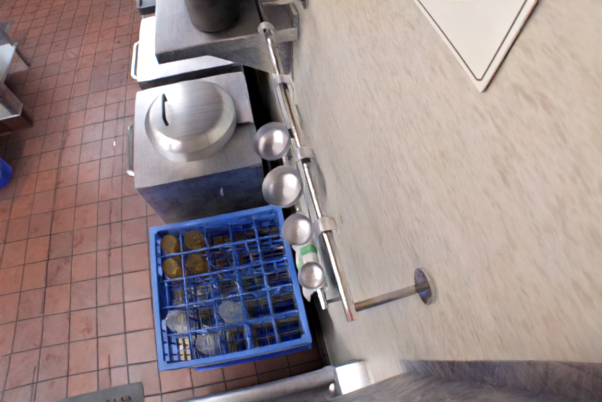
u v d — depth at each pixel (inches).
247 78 100.26
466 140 9.21
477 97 8.36
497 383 8.86
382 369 22.60
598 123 5.13
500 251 8.43
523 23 6.15
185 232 51.16
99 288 67.38
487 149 8.36
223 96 47.87
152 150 46.99
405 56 11.70
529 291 7.45
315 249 31.38
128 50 107.34
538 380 7.19
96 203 78.12
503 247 8.28
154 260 46.13
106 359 59.82
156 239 49.43
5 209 76.23
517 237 7.69
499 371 8.70
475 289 9.85
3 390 56.12
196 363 39.11
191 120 45.29
